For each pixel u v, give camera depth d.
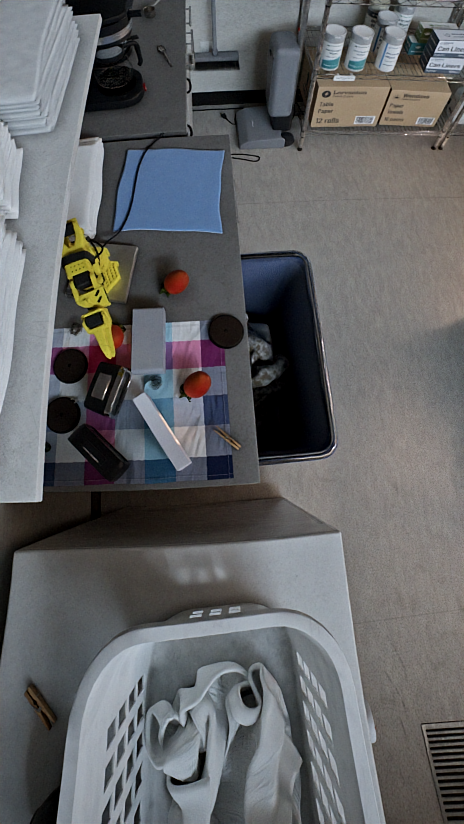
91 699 0.493
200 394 0.915
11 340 0.546
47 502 1.173
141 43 1.519
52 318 0.574
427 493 1.664
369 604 1.486
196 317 1.043
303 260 1.245
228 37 2.185
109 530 1.002
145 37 1.537
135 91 1.336
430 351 1.939
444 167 2.435
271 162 2.415
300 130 2.532
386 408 1.824
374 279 2.100
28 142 0.705
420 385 1.868
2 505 0.928
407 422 1.796
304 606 0.726
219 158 1.254
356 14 2.083
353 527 1.610
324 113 2.237
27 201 0.649
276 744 0.595
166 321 1.037
